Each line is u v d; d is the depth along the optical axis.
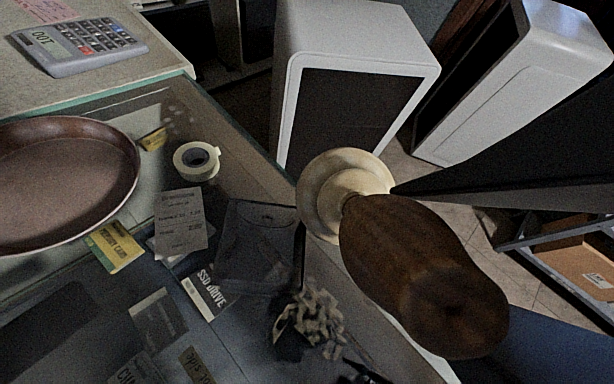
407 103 0.842
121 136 0.284
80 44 0.352
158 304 0.363
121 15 0.433
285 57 0.681
